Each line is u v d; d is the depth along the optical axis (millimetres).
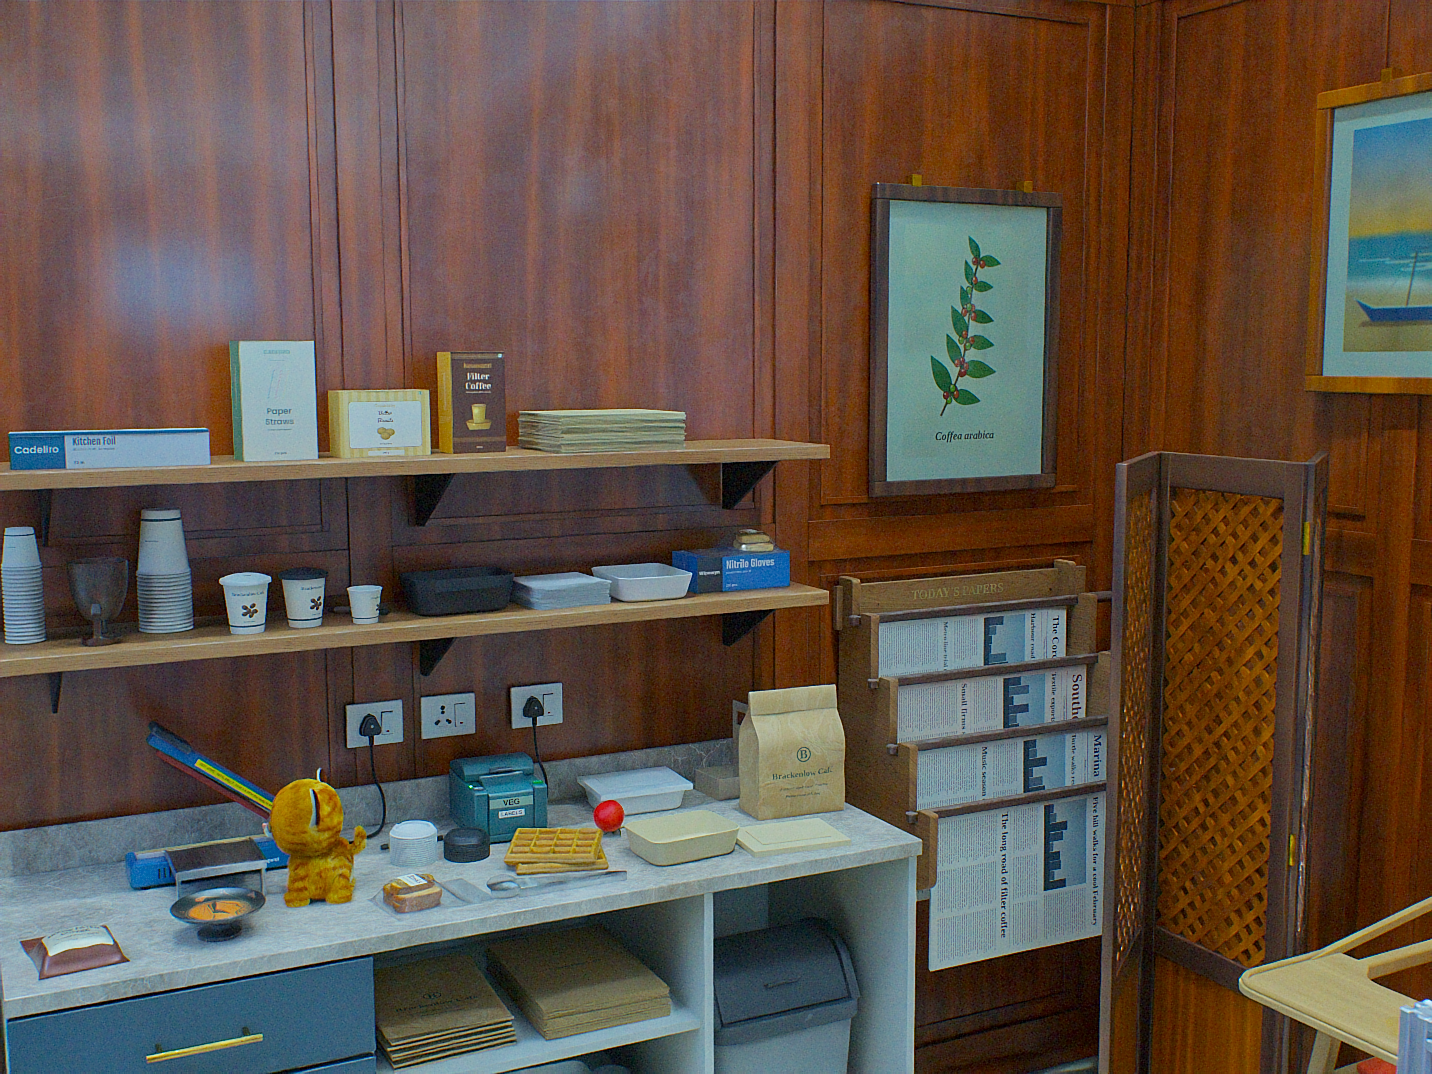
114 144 2713
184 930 2475
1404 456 3081
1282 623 2898
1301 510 2843
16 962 2347
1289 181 3313
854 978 3057
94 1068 2280
